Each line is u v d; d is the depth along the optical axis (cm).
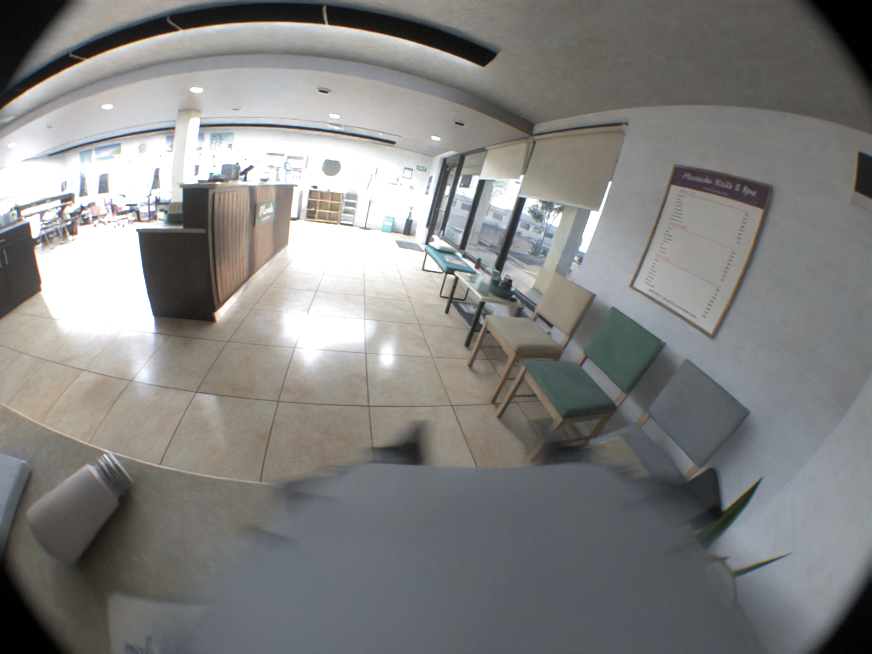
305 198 596.1
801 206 35.7
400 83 177.5
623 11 42.0
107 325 104.2
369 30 100.4
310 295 243.5
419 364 193.0
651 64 65.8
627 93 103.1
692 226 95.3
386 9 81.7
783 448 43.1
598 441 93.1
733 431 62.9
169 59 76.1
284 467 94.3
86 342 81.8
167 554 8.5
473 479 6.3
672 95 78.9
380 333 216.8
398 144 538.8
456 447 133.5
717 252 83.1
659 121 100.1
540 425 12.5
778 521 25.5
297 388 137.6
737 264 73.1
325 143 534.0
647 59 64.0
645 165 118.5
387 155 597.3
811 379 36.5
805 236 37.1
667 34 40.6
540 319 229.3
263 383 131.3
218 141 424.2
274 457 96.4
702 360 91.6
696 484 19.9
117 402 71.9
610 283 153.3
